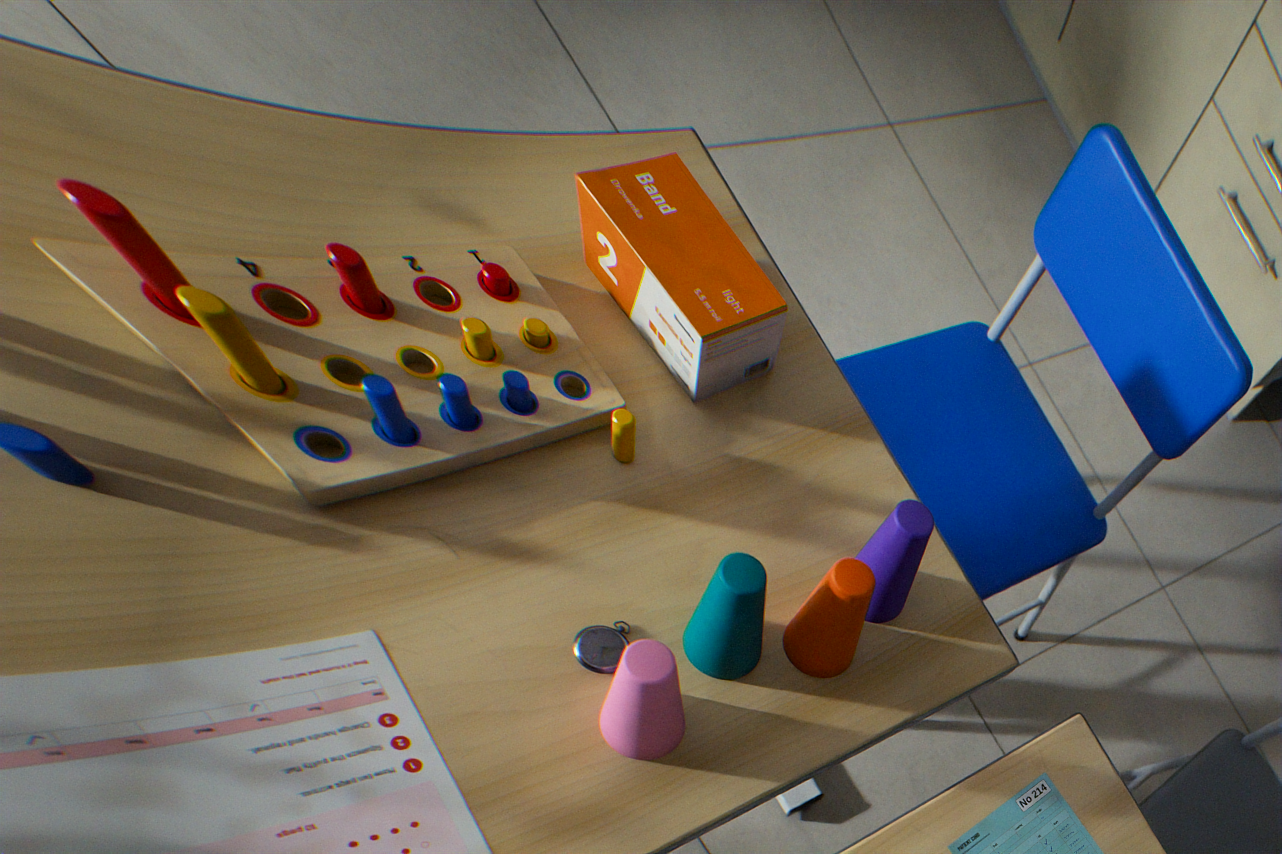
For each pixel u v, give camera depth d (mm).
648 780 909
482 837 838
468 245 954
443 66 1747
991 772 1004
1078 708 2019
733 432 1027
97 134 868
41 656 766
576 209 1008
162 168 876
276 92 1634
